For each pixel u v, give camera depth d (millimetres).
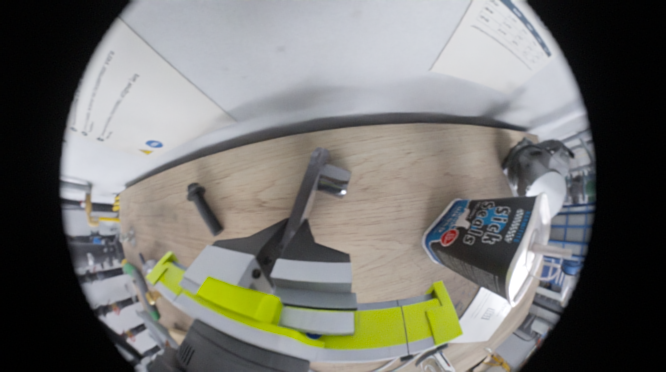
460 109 147
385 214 143
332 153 153
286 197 150
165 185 163
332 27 60
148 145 112
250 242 85
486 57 54
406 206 142
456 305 119
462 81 95
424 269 132
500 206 69
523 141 91
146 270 122
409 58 82
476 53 55
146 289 132
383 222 142
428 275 131
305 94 123
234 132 162
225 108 115
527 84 50
